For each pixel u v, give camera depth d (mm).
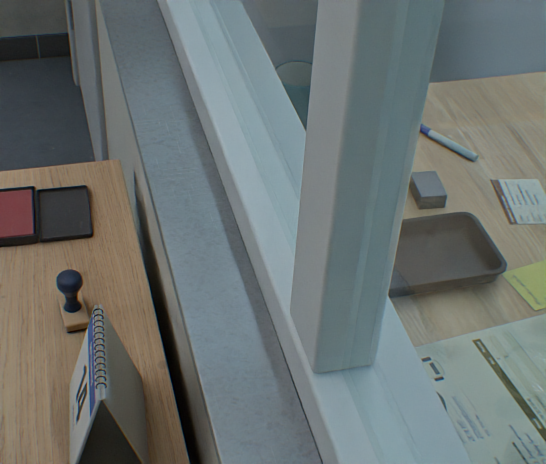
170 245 866
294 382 747
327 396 689
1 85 2905
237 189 877
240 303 812
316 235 640
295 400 733
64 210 1297
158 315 1344
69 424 1020
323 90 580
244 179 886
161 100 1053
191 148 985
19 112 2797
